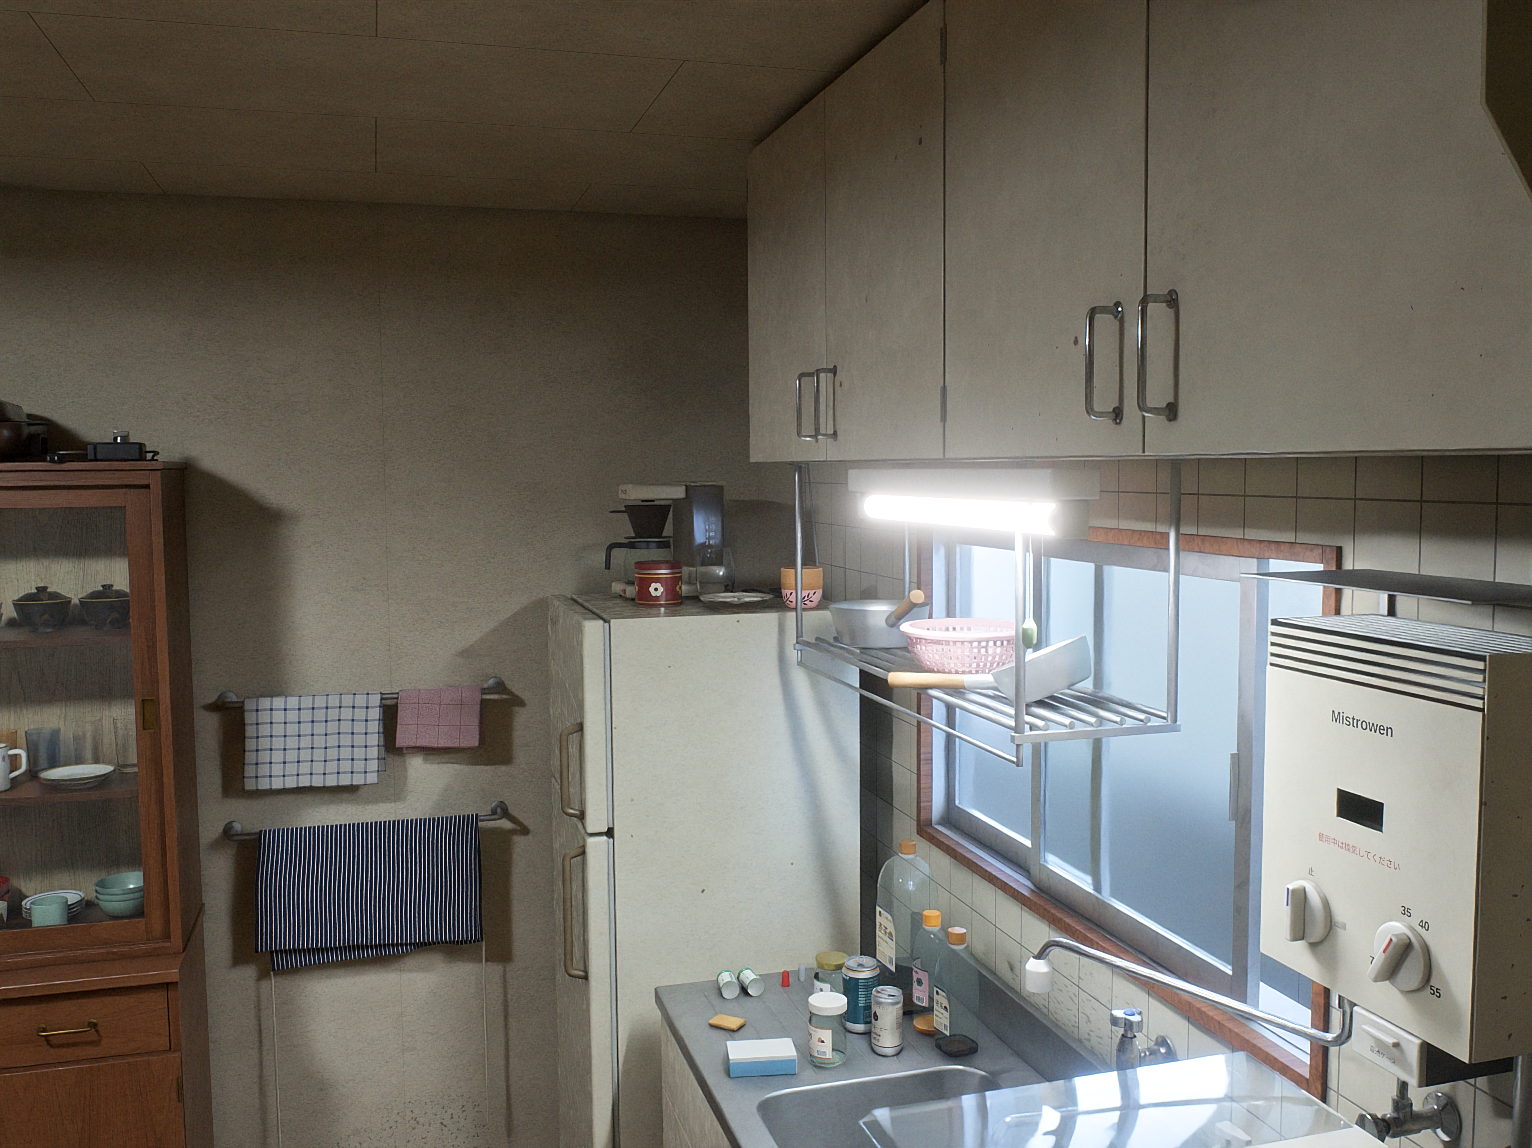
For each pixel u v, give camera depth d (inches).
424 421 123.72
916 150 69.14
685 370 130.38
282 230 119.05
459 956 128.13
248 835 118.74
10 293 113.22
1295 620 55.42
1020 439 59.00
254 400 119.40
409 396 123.18
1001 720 68.60
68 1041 103.20
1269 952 56.64
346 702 120.18
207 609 119.51
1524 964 46.50
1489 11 30.34
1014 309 59.17
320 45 75.92
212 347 118.09
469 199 120.09
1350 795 57.99
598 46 76.74
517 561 127.06
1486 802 45.49
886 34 75.05
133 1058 104.27
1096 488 56.46
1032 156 57.12
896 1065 88.59
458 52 77.55
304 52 77.15
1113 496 78.24
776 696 108.32
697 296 130.20
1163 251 47.91
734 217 130.10
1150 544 74.06
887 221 73.30
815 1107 85.60
